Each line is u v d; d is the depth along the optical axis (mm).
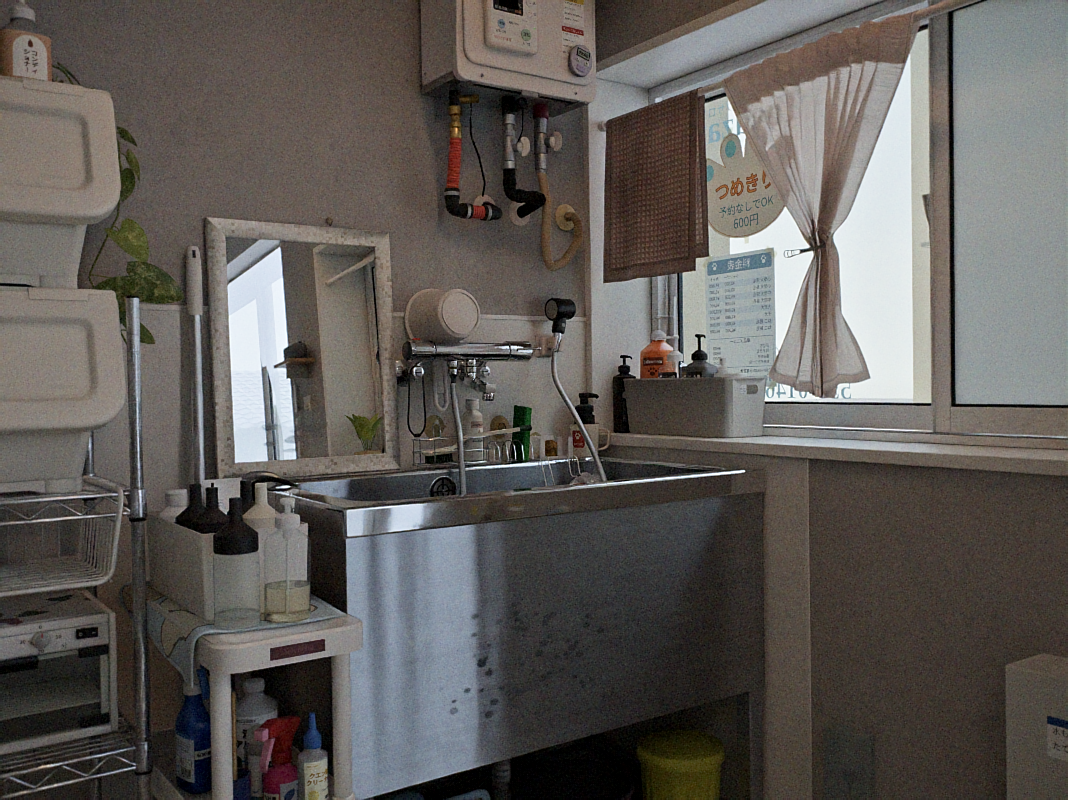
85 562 1619
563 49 2234
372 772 1537
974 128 1877
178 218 1934
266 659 1312
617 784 2053
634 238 2386
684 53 2322
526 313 2411
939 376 1937
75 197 1426
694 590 1933
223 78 1983
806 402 2256
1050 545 1572
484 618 1653
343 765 1426
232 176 1994
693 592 1931
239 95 2001
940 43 1919
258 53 2024
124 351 1877
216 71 1975
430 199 2256
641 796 2397
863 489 1857
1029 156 1792
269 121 2038
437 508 1595
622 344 2555
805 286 1981
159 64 1912
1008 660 1634
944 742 1733
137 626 1499
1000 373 1846
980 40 1863
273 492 1749
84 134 1465
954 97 1908
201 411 1915
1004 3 1823
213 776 1328
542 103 2310
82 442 1475
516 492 1686
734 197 2426
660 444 2296
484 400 2148
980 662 1674
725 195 2451
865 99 1853
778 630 2034
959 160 1903
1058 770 1460
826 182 1941
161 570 1592
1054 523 1566
